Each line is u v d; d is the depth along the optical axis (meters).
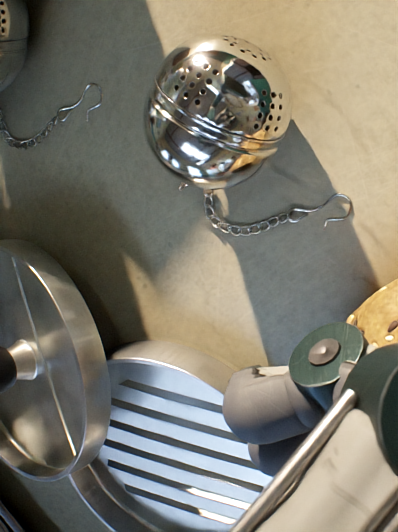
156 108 0.224
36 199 0.304
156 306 0.301
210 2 0.257
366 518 0.069
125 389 0.315
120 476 0.333
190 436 0.312
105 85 0.278
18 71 0.269
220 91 0.215
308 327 0.283
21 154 0.300
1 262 0.307
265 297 0.285
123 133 0.282
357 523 0.069
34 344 0.302
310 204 0.268
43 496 0.363
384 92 0.249
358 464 0.070
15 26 0.254
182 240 0.288
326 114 0.257
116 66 0.275
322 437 0.075
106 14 0.269
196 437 0.311
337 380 0.111
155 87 0.227
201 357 0.294
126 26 0.268
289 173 0.267
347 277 0.272
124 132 0.282
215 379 0.285
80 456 0.278
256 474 0.308
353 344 0.116
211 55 0.218
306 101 0.257
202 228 0.284
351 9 0.243
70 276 0.310
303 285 0.279
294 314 0.283
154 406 0.313
